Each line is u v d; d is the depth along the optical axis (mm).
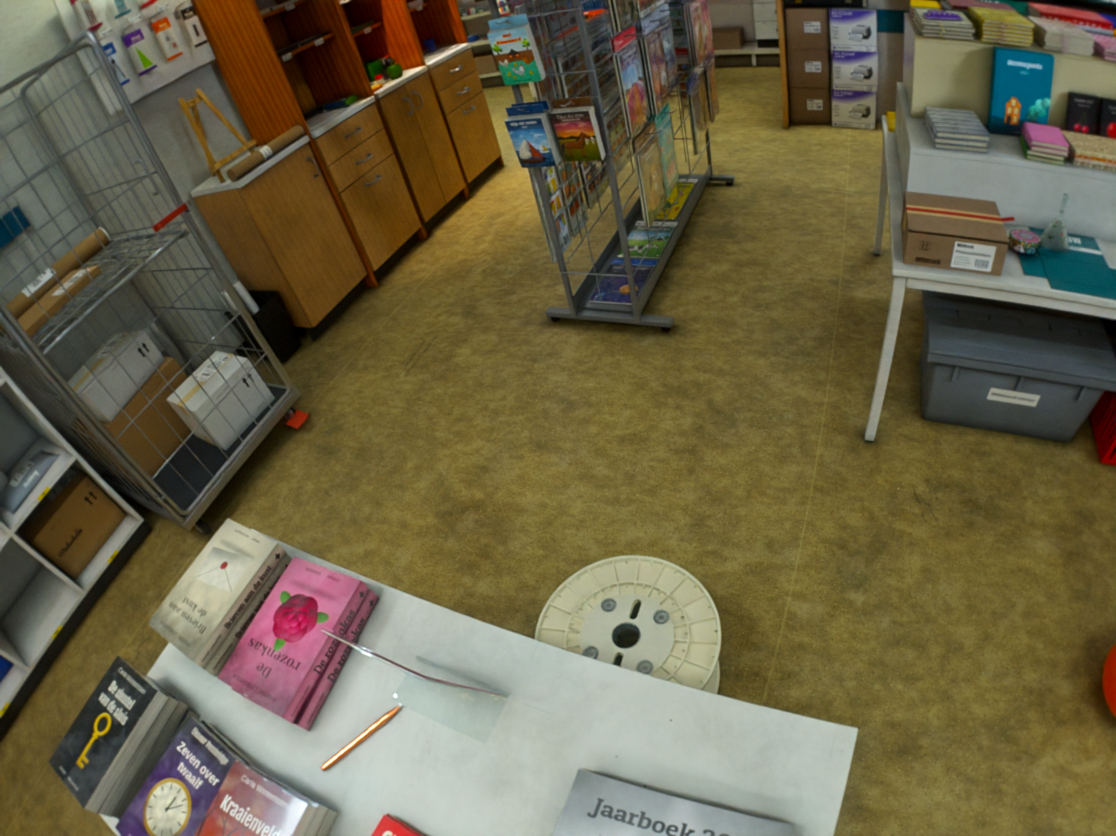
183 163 2400
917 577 1370
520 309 2622
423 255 3240
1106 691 934
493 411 2189
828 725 611
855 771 1096
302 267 2645
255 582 854
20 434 1913
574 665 745
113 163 2088
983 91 1292
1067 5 2181
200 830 583
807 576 1463
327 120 2597
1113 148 1079
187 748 696
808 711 1222
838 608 1378
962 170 1280
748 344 2135
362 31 2812
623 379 2153
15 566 1917
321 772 698
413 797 657
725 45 4676
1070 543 1283
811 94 3354
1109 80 1068
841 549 1489
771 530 1587
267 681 748
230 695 805
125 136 2104
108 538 2044
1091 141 1120
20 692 1631
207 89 2404
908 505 1521
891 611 1330
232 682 755
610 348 2292
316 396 2526
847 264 2350
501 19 1554
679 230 2648
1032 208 1245
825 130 3399
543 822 609
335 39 2565
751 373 2028
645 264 2539
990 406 1539
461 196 3677
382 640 831
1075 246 1186
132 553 2092
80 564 1932
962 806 964
